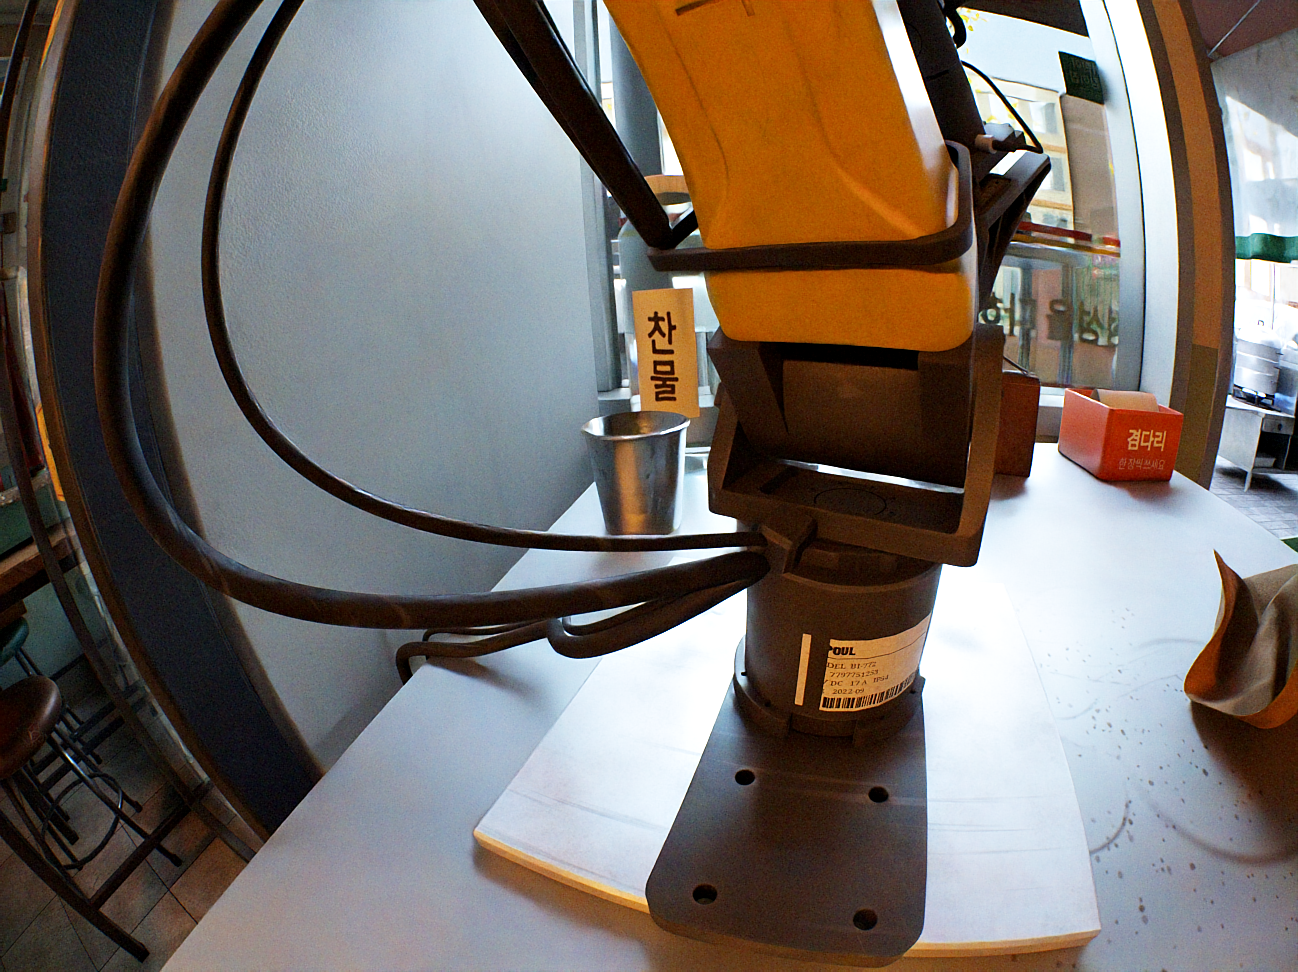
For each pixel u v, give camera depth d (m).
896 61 0.060
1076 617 0.192
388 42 0.205
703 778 0.129
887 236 0.079
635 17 0.063
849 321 0.100
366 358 0.248
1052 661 0.169
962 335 0.091
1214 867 0.051
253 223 0.158
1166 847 0.070
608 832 0.121
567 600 0.108
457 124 0.295
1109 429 0.329
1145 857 0.071
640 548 0.111
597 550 0.107
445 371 0.323
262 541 0.181
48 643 0.684
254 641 0.171
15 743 0.222
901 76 0.062
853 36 0.053
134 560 0.115
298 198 0.181
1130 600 0.190
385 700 0.256
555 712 0.184
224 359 0.062
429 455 0.311
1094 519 0.282
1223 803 0.068
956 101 0.195
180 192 0.116
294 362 0.197
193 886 0.446
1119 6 0.279
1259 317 2.210
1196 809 0.074
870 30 0.052
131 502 0.057
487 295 0.368
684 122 0.079
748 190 0.085
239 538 0.168
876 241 0.080
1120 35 0.312
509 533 0.098
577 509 0.382
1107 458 0.336
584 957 0.089
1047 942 0.060
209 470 0.153
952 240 0.073
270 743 0.170
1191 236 0.355
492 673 0.207
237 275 0.156
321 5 0.146
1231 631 0.124
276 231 0.172
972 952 0.069
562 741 0.157
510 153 0.373
